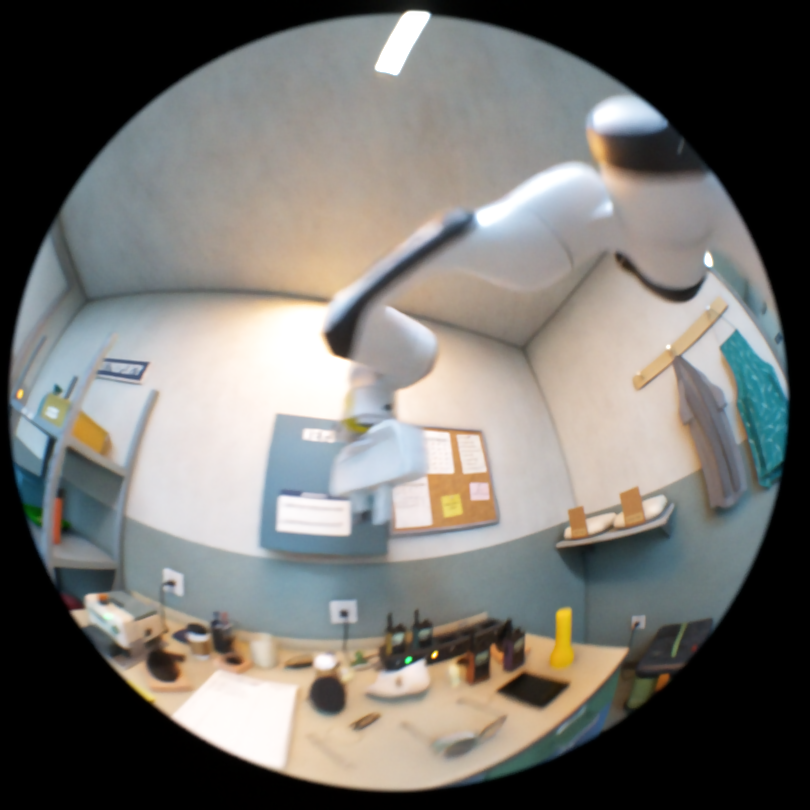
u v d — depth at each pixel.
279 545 0.531
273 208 0.750
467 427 1.102
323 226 0.890
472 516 0.853
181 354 0.799
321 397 0.945
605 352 0.991
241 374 0.870
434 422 1.057
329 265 1.090
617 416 0.898
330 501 0.653
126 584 0.237
